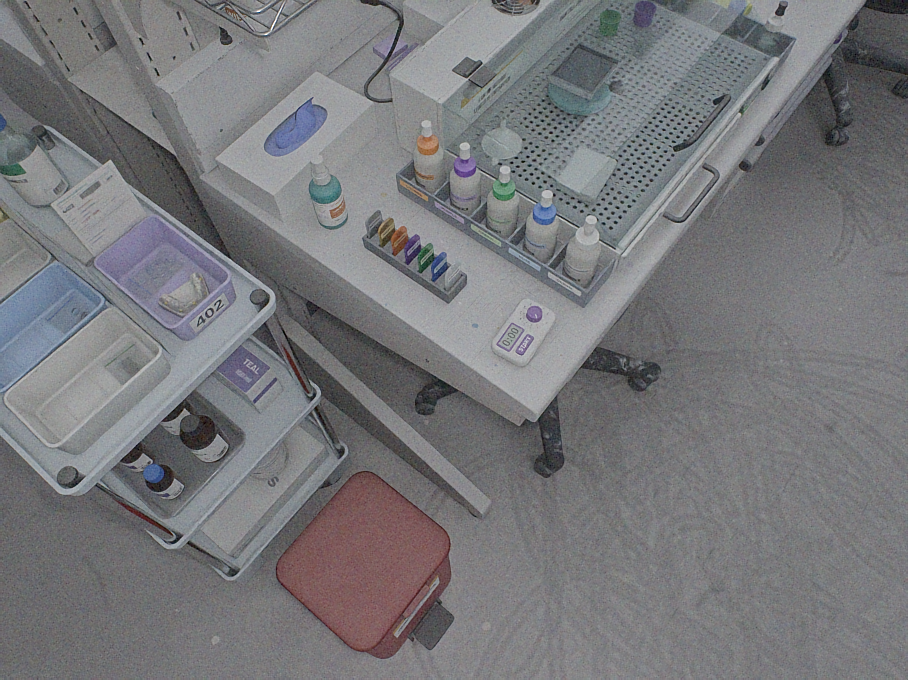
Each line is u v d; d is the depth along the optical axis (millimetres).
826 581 1626
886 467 1749
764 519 1695
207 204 1256
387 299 1025
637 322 1957
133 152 1460
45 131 1152
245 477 1243
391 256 1029
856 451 1770
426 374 1894
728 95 1043
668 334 1937
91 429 903
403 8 1251
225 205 1160
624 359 1773
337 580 1302
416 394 1867
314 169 986
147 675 1561
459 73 1024
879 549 1657
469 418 1832
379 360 1917
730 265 2040
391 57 1256
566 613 1604
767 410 1827
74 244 1065
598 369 1780
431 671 1553
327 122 1100
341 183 1129
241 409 1316
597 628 1588
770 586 1623
